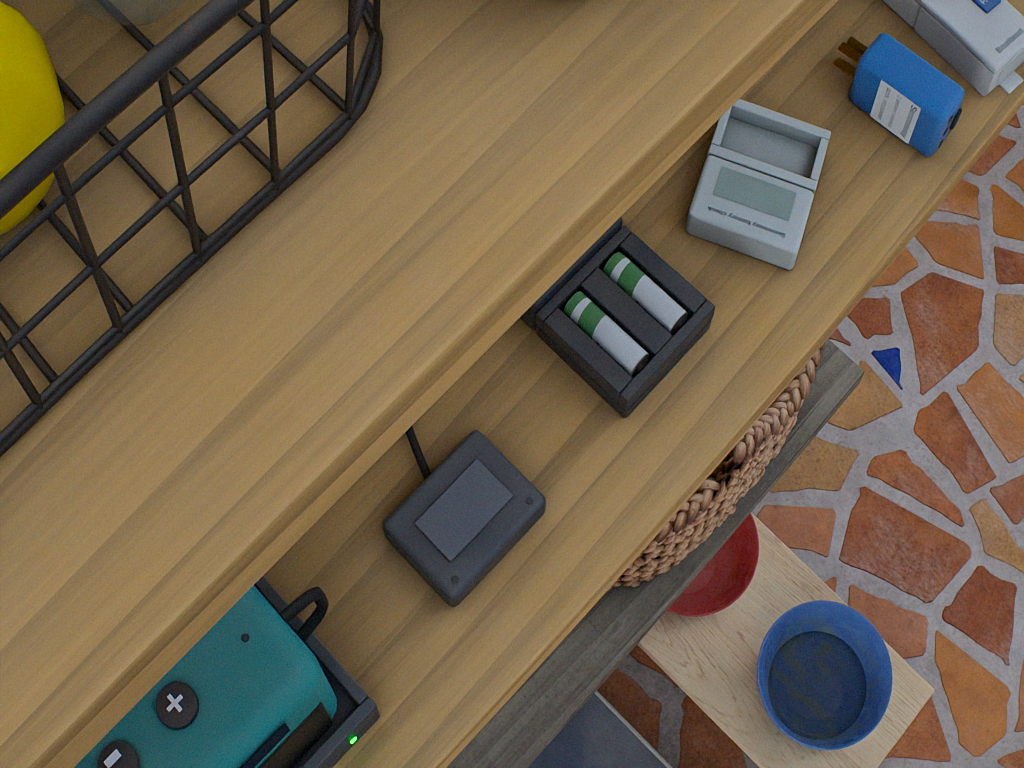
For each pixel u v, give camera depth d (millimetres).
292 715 548
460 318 317
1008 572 1802
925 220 741
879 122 749
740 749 1712
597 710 1654
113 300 301
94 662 284
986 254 2015
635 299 685
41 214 257
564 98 343
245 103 345
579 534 654
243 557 295
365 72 340
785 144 736
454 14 355
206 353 315
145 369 313
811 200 709
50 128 301
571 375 690
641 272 687
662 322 678
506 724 1115
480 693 623
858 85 741
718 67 347
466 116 341
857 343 1955
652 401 683
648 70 346
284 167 329
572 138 338
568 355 683
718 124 729
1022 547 1816
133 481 301
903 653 1758
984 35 747
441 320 317
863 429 1897
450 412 683
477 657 630
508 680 625
